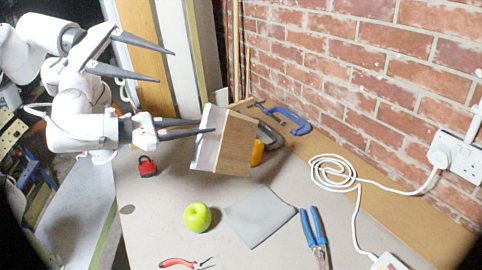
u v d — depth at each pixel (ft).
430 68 1.781
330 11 2.481
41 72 1.967
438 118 1.830
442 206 1.967
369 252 1.705
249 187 2.449
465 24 1.462
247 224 2.032
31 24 1.325
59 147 1.311
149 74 3.736
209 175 2.625
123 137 1.529
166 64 4.289
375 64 2.212
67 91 1.528
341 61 2.565
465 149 1.592
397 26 1.921
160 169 2.738
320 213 2.127
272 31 3.455
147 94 3.851
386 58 2.103
